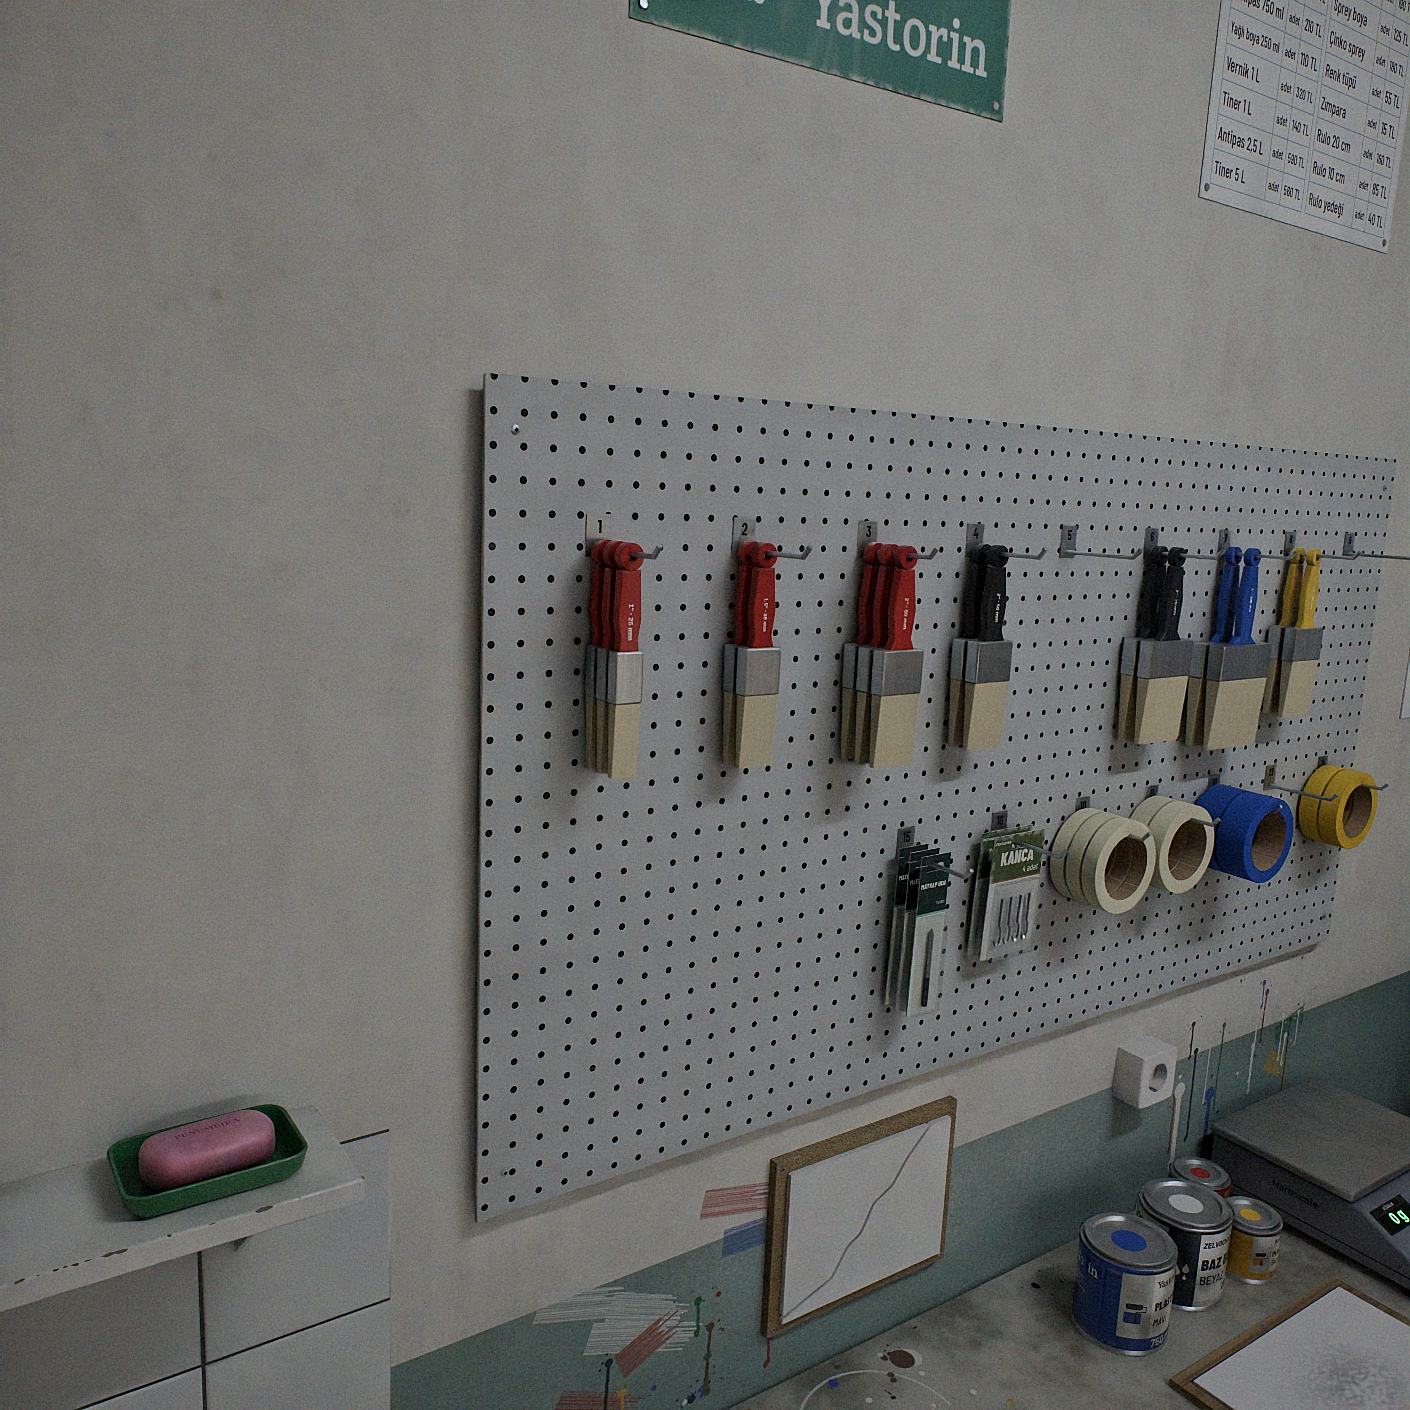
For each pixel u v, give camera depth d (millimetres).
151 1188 820
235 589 844
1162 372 1381
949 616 1228
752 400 1044
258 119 801
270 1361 958
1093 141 1252
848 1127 1299
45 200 741
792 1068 1212
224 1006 891
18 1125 824
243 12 785
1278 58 1400
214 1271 918
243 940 890
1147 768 1467
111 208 762
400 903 957
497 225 906
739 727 1057
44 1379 860
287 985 915
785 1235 1253
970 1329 1399
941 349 1182
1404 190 1601
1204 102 1341
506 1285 1079
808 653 1130
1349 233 1543
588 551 977
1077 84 1225
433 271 885
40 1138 833
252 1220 806
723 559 1056
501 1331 1084
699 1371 1235
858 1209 1305
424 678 935
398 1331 1023
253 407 830
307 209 828
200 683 842
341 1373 996
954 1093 1391
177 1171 803
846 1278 1314
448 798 964
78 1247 761
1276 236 1459
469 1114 1026
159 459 803
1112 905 1359
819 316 1091
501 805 973
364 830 929
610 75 937
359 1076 962
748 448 1051
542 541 954
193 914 866
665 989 1102
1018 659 1299
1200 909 1589
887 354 1144
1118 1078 1565
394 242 865
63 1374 867
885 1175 1321
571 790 1008
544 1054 1039
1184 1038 1654
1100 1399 1299
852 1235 1307
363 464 880
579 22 915
